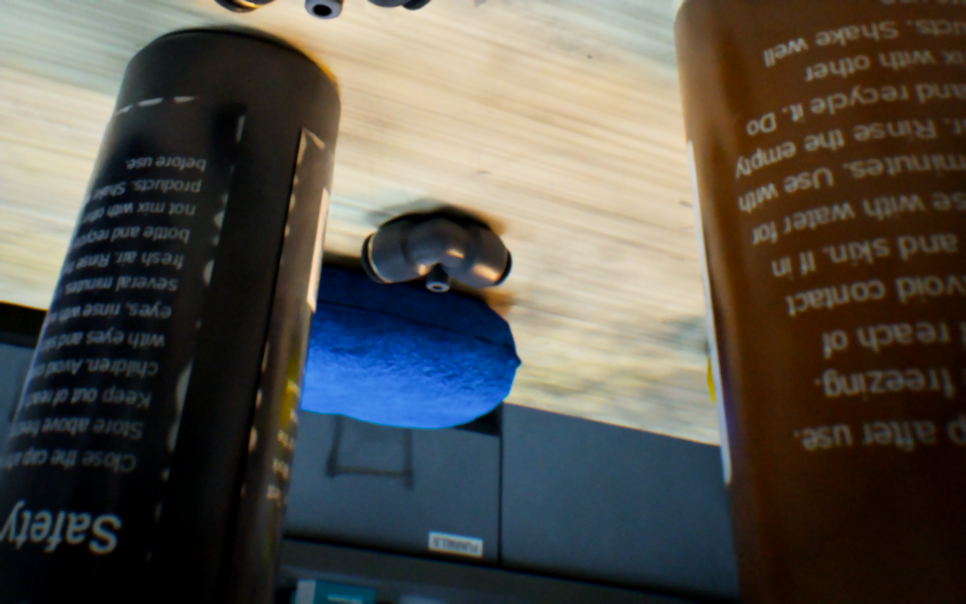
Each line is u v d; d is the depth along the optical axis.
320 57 0.214
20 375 1.303
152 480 0.152
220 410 0.163
